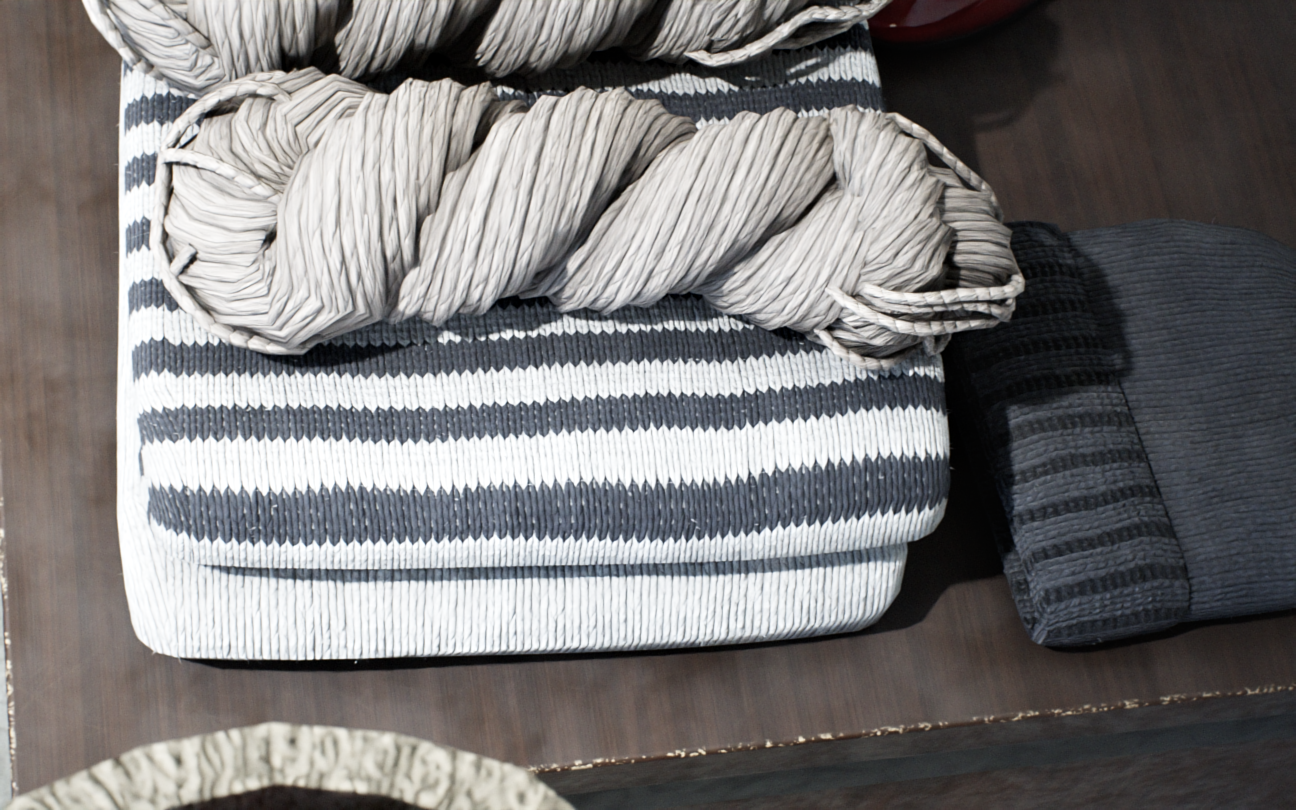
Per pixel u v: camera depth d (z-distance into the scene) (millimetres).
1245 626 1007
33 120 1047
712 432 896
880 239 863
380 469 878
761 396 905
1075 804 1115
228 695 937
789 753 966
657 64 973
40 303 1006
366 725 938
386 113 853
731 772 975
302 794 354
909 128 895
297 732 350
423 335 900
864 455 899
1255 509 989
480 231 851
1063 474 979
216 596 901
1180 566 971
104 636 941
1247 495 992
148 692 933
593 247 874
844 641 980
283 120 860
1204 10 1159
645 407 895
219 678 939
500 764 352
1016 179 1099
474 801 349
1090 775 1081
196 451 867
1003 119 1114
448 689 949
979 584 1000
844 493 897
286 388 884
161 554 901
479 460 880
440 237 853
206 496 865
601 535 888
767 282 878
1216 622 1006
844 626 961
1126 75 1135
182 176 856
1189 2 1160
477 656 957
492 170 852
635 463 887
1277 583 981
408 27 897
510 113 877
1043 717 978
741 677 967
